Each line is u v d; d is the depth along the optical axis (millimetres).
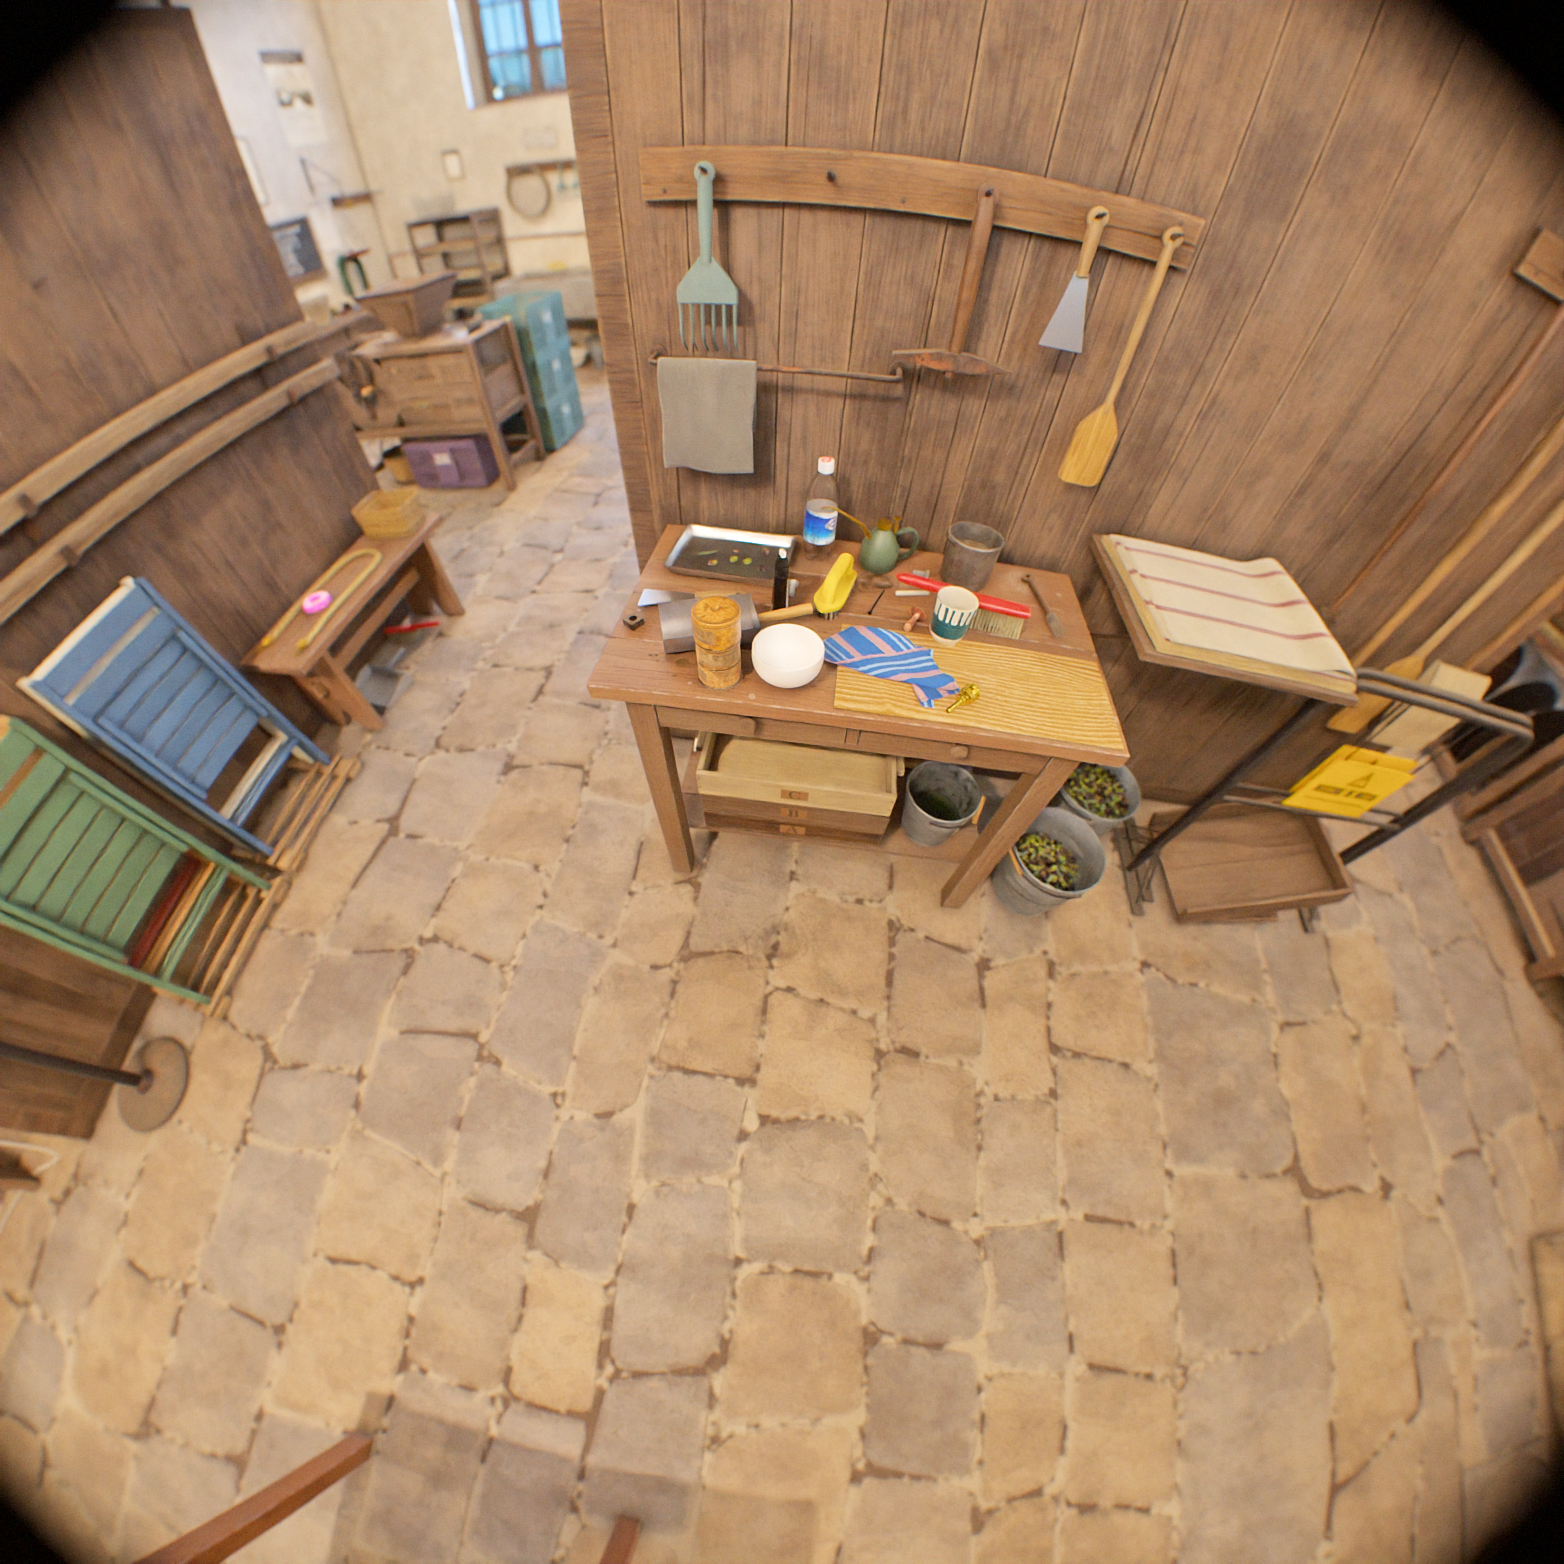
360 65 2540
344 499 1836
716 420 963
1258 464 907
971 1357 1001
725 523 1246
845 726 942
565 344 3111
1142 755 1699
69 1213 948
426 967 1462
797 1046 1398
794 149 631
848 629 1031
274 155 2485
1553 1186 1053
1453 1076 1297
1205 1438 857
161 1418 741
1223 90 460
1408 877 1730
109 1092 1146
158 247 888
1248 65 423
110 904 1050
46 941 883
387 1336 955
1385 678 957
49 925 891
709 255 741
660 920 1580
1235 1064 1365
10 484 765
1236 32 395
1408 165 441
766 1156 1248
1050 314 788
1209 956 1555
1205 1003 1470
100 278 788
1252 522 1008
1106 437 894
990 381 905
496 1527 759
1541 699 1675
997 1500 826
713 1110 1301
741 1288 1083
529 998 1433
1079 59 480
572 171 3367
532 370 2903
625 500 2949
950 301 803
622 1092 1316
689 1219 1160
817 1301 1071
